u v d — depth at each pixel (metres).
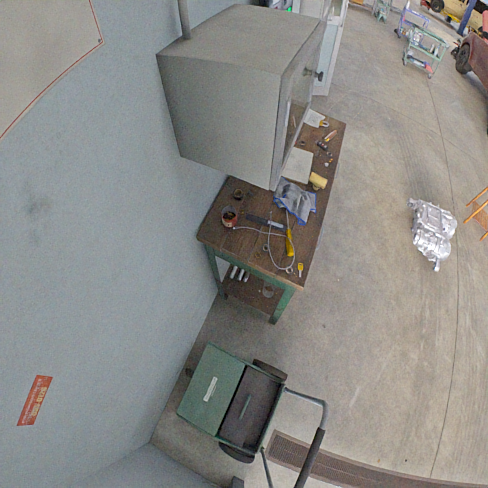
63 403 0.477
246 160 0.585
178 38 0.470
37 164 0.289
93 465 0.682
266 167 0.571
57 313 0.416
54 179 0.331
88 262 0.475
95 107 0.358
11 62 0.183
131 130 0.470
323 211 1.036
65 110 0.303
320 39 0.546
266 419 1.344
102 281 0.541
